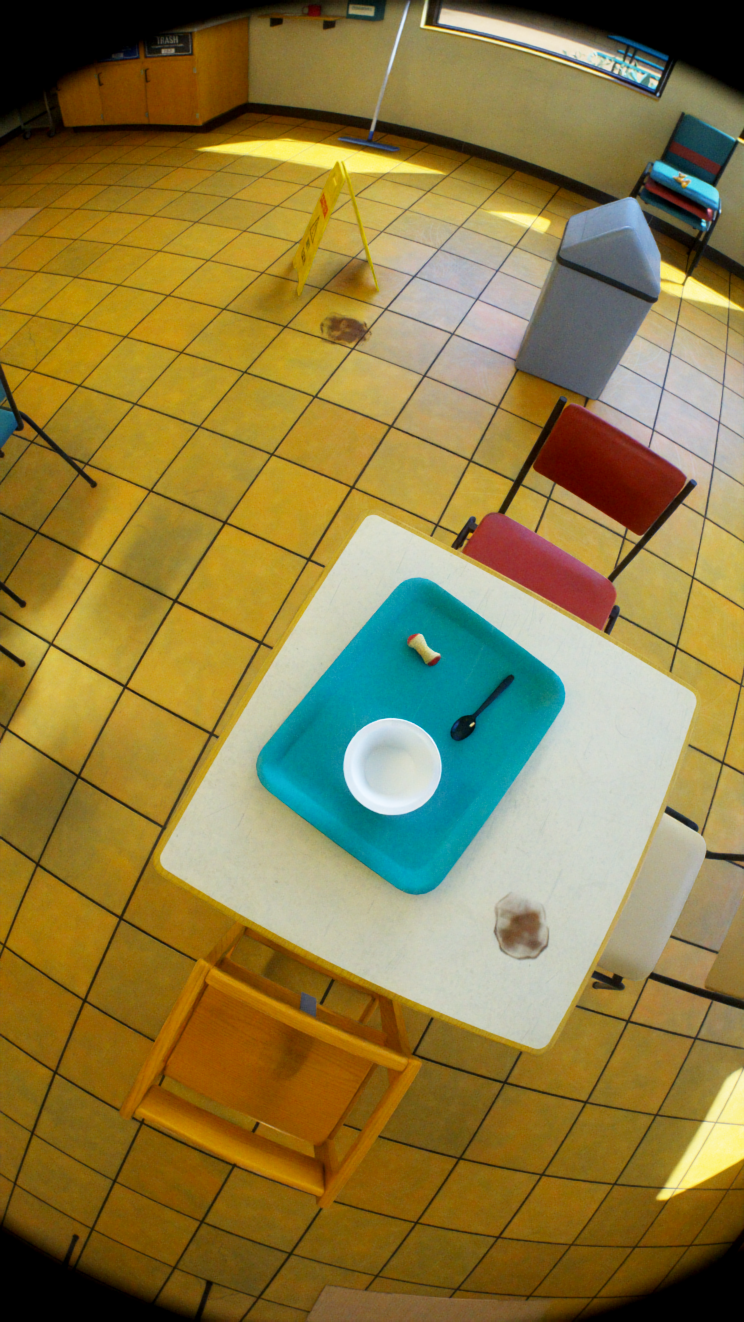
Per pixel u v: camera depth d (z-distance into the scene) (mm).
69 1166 1240
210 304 2198
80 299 2169
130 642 1762
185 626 1795
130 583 1814
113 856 1581
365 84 2519
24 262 2247
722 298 2691
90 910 1526
